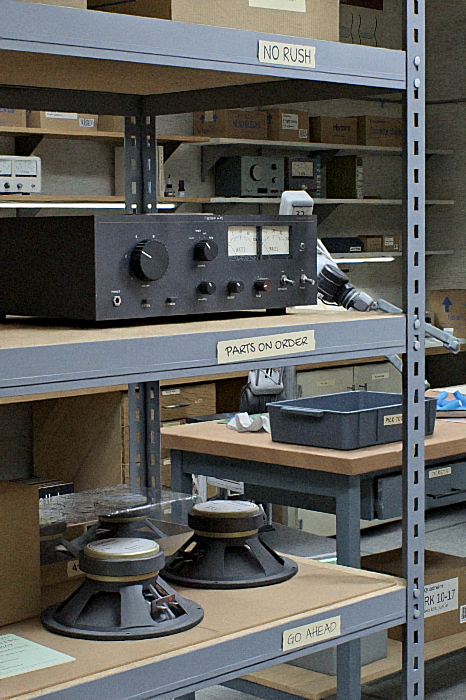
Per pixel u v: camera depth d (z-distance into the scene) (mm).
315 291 2017
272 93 2152
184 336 1663
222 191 6483
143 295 1772
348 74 1844
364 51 1866
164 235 1793
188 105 2283
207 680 1720
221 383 6381
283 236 1971
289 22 1879
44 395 5079
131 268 1755
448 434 3857
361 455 3517
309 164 6713
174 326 1782
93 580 1791
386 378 6488
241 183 6391
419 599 2009
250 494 3965
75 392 5179
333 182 7017
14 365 1492
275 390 5035
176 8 1721
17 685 1559
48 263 1774
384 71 1897
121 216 1738
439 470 3797
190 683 1698
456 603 4203
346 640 1903
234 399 6329
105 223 1719
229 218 1879
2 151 5718
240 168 6393
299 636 1832
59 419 5657
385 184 7450
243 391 5071
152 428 2401
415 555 2020
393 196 7502
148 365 1624
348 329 1872
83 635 1731
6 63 1890
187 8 1735
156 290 1788
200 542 2034
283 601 1901
